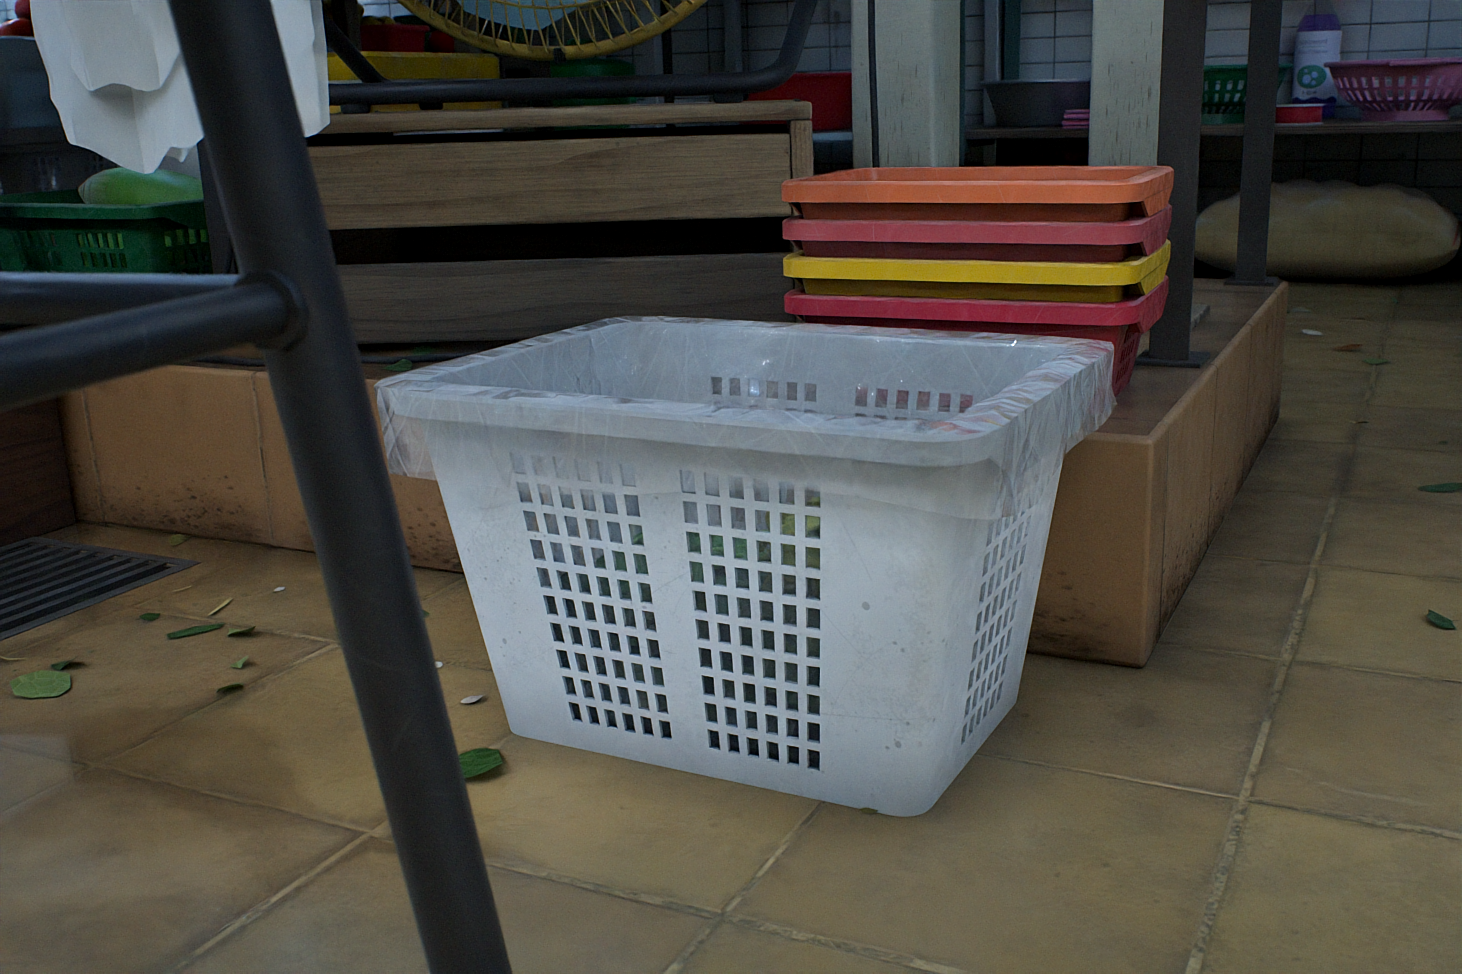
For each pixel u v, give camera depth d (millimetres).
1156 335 1082
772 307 1210
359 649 377
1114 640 901
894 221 925
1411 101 2400
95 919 656
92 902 670
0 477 1213
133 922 652
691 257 1199
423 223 1192
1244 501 1252
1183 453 965
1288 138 2785
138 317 302
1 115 2528
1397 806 723
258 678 927
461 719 856
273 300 340
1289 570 1073
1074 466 884
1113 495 878
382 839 719
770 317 1212
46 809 761
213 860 704
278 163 338
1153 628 917
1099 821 717
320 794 768
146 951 630
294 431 359
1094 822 716
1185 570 1021
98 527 1274
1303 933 618
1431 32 2636
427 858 397
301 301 344
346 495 363
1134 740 804
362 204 1188
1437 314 2191
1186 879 662
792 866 683
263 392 1158
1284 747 790
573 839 714
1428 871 663
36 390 275
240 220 341
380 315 1212
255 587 1103
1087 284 885
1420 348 1925
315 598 1074
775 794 754
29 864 705
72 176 2645
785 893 660
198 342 316
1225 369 1119
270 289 342
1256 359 1304
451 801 397
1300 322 2156
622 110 1170
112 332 293
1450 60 2336
